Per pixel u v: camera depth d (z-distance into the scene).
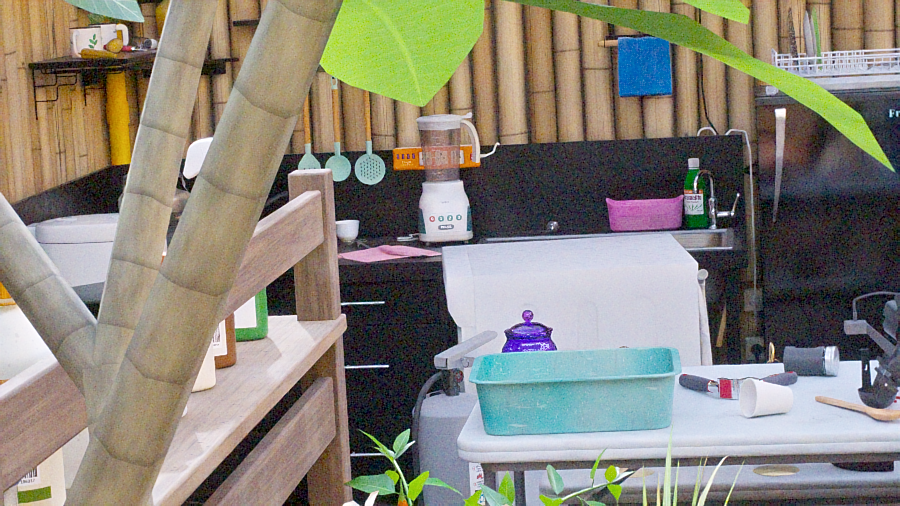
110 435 0.902
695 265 5.894
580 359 4.863
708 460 4.550
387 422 7.108
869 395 4.643
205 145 2.524
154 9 7.690
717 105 7.492
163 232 1.284
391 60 0.980
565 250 6.261
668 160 7.498
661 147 7.494
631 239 6.408
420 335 7.058
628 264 5.932
